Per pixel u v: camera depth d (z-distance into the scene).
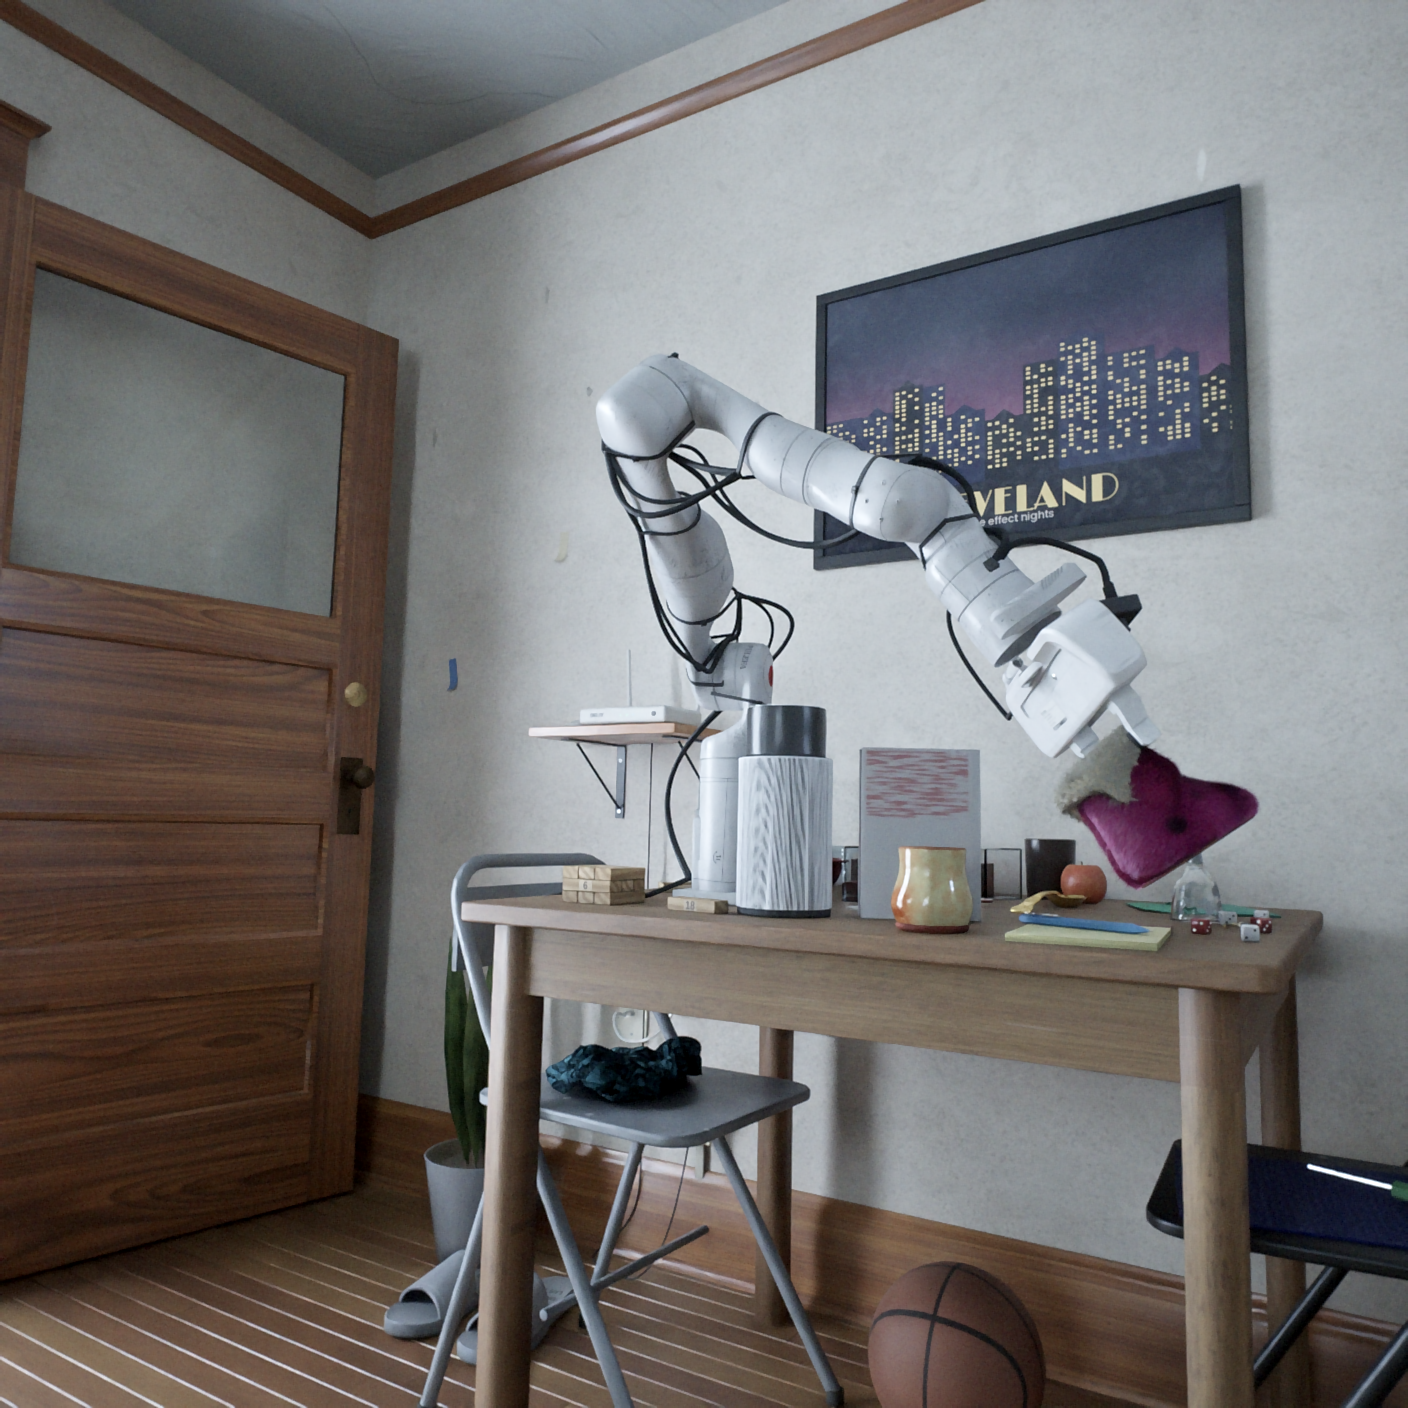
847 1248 1.872
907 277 1.995
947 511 0.995
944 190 1.998
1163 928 1.085
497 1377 1.265
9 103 2.059
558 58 2.411
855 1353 1.733
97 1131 2.032
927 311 1.972
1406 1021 1.497
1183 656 1.697
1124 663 0.830
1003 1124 1.770
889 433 1.989
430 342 2.704
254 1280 1.952
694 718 2.027
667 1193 2.073
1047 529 1.812
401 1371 1.643
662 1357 1.705
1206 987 0.881
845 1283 1.868
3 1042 1.936
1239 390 1.674
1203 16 1.781
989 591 0.930
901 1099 1.866
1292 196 1.681
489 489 2.542
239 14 2.300
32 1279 1.936
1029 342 1.865
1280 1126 1.460
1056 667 0.900
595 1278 1.794
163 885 2.155
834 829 1.984
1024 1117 1.754
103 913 2.070
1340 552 1.597
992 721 1.848
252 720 2.308
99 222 2.118
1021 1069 1.764
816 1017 1.104
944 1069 1.831
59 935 2.012
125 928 2.098
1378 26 1.642
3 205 1.994
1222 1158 0.892
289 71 2.473
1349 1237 1.042
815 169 2.152
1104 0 1.873
